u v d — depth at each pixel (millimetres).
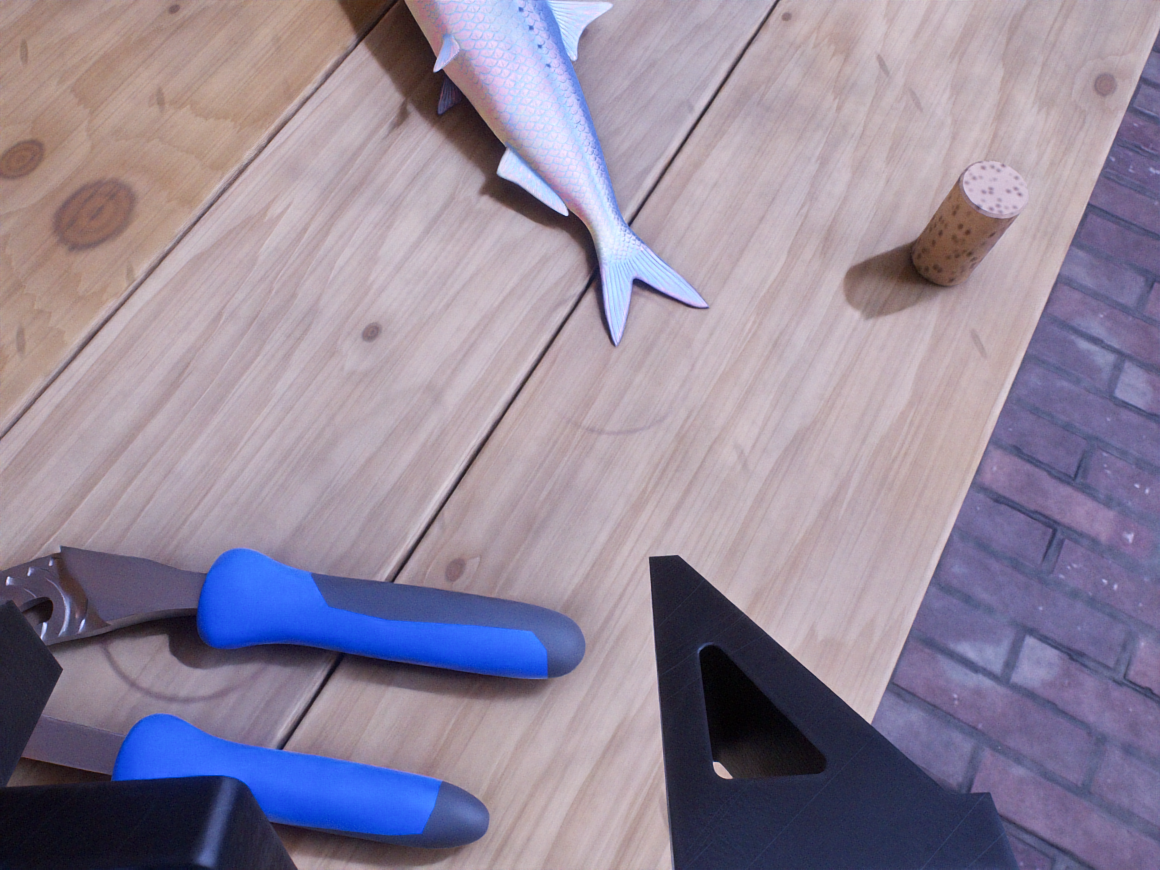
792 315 334
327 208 341
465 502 300
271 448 303
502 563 292
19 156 344
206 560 288
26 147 345
